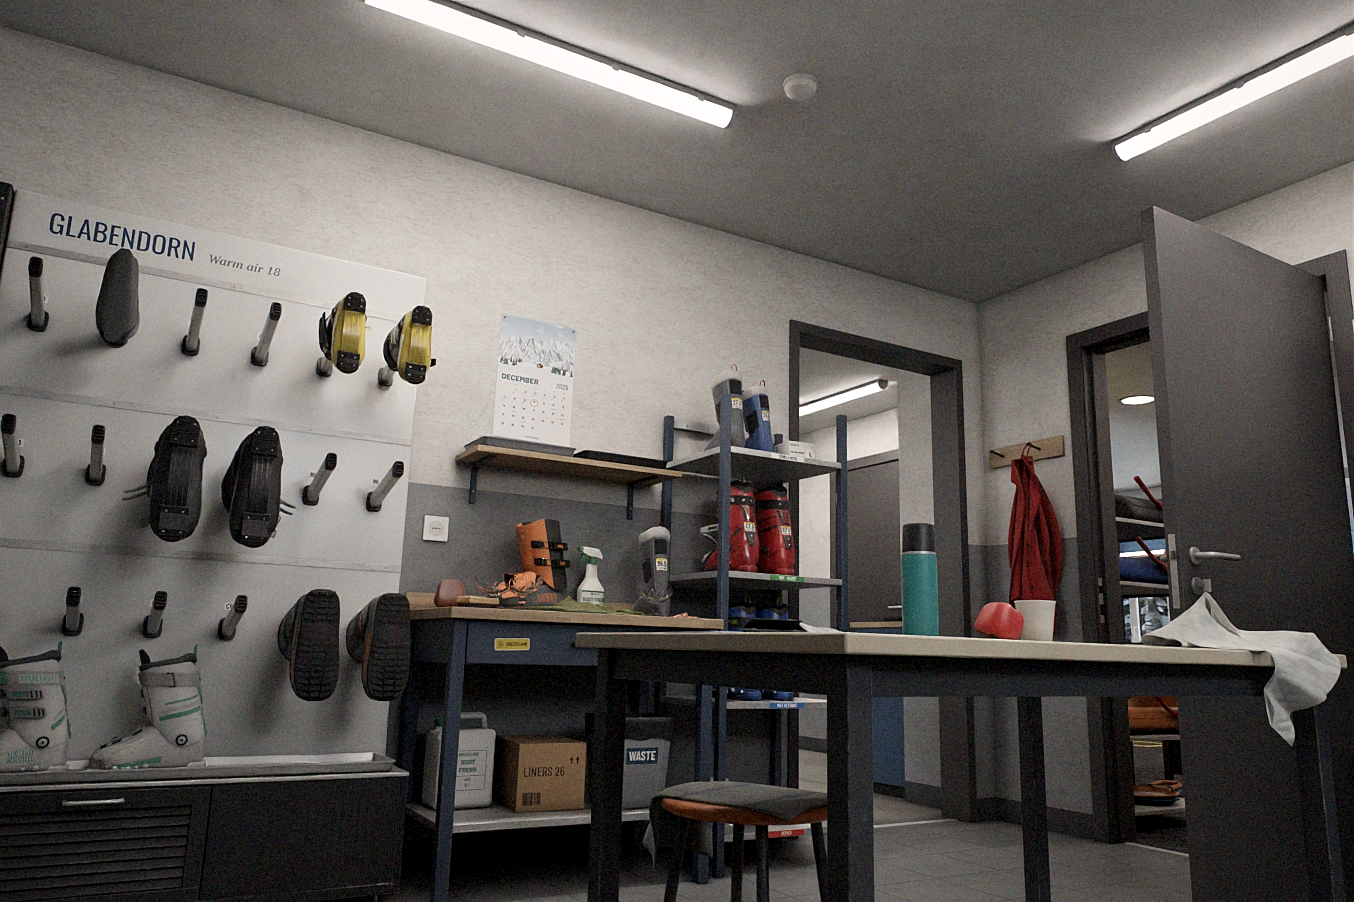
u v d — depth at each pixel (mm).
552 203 3709
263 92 3162
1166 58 2852
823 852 1753
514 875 3049
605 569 3571
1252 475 2976
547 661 2867
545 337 3598
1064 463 4291
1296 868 2762
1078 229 3995
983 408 4743
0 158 2799
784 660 1255
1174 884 3182
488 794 2976
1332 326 3376
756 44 2840
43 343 2652
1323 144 3295
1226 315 3046
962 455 4616
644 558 3375
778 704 3317
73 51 2943
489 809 2940
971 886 3074
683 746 3616
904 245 4197
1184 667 1523
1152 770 6589
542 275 3636
